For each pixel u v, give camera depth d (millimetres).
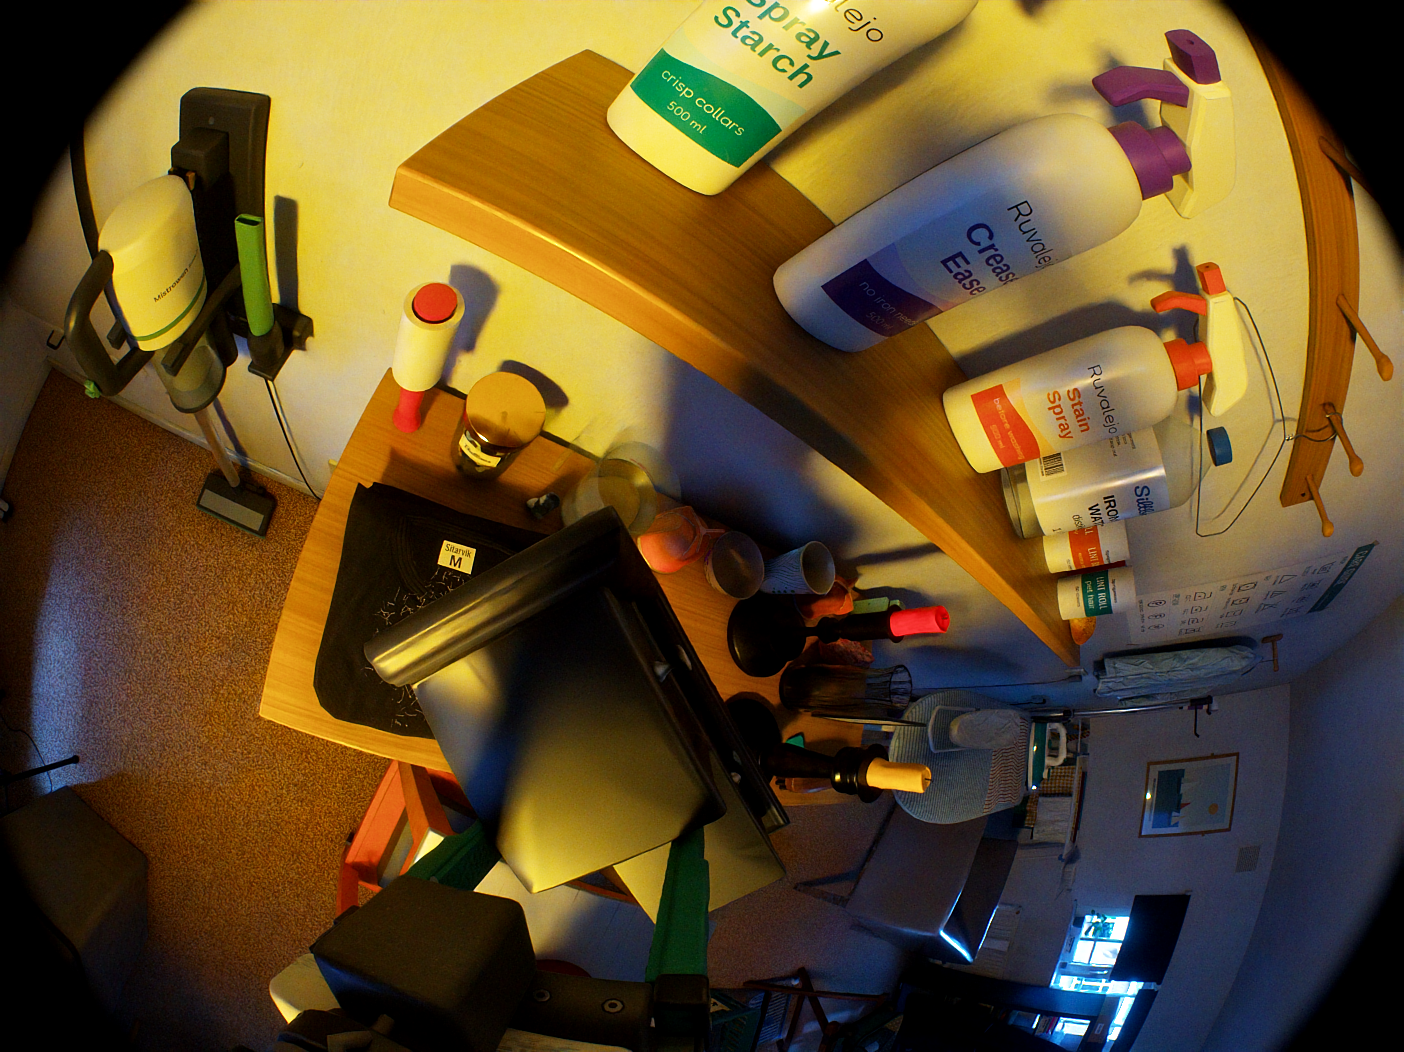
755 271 190
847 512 657
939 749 941
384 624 375
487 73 164
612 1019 61
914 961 2323
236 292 297
